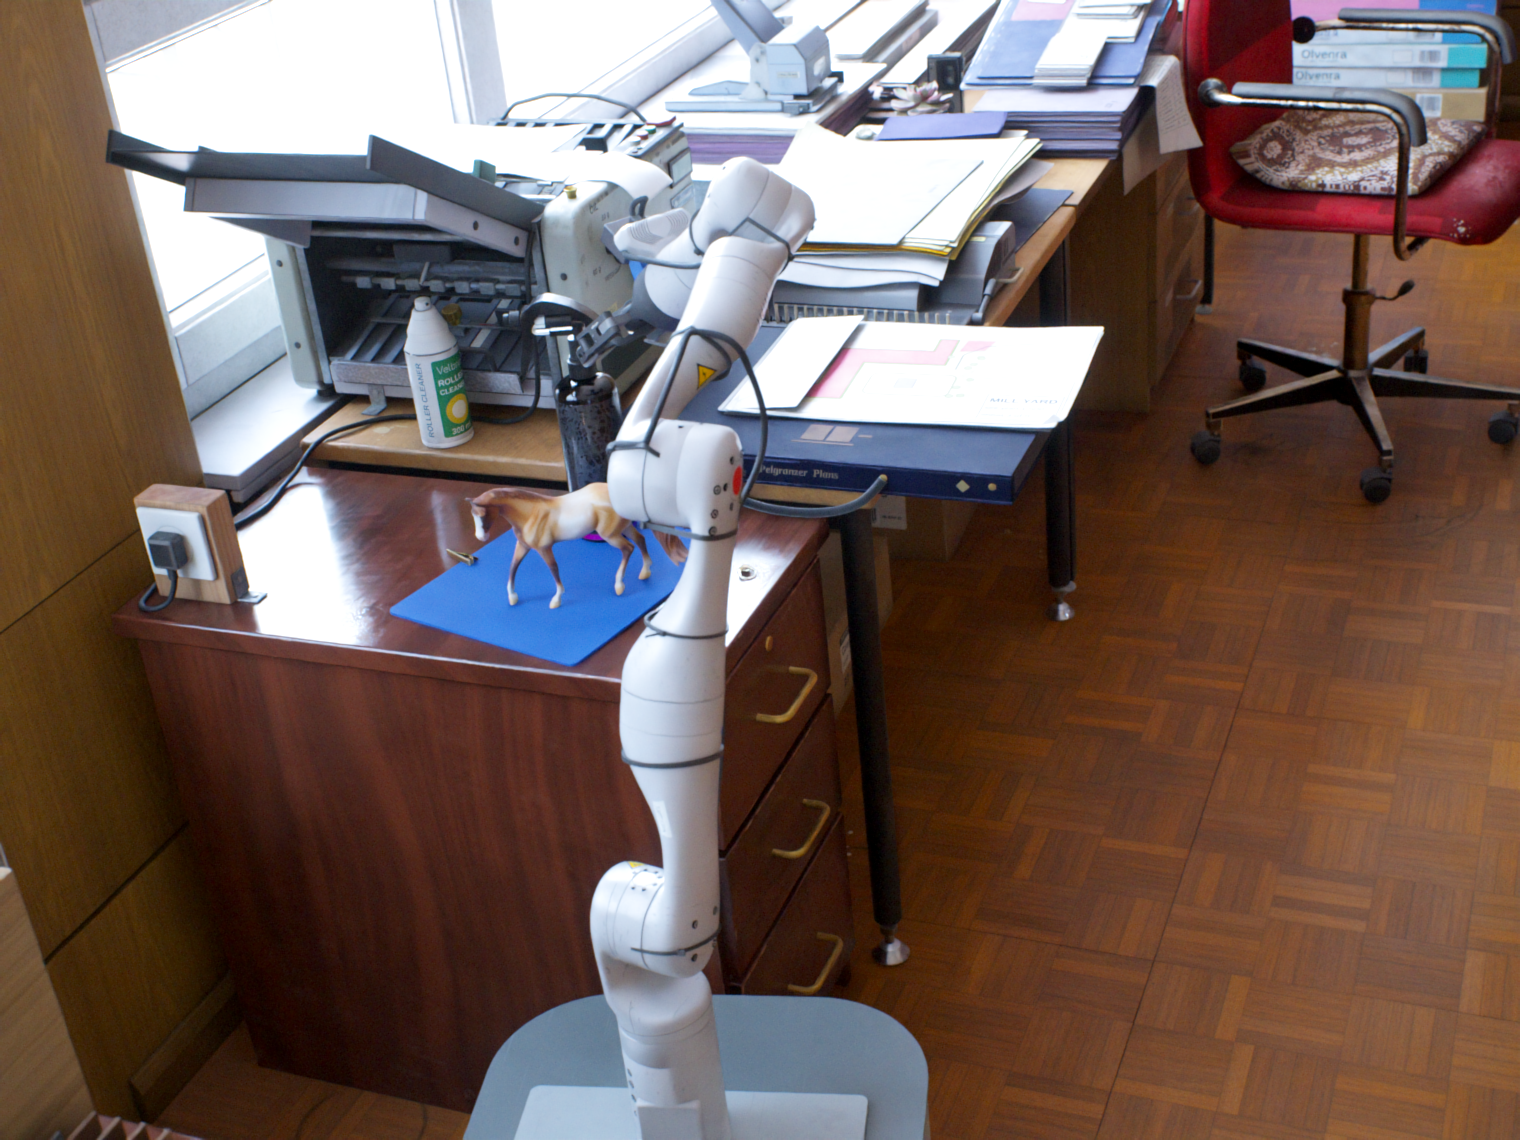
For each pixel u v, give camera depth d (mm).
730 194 1859
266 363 2825
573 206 2415
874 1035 2107
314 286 2606
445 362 2465
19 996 1434
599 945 1830
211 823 2404
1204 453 3835
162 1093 2546
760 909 2250
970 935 2697
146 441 2417
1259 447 3898
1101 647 3309
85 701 2362
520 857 2232
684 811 1771
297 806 2331
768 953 2289
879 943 2674
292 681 2232
